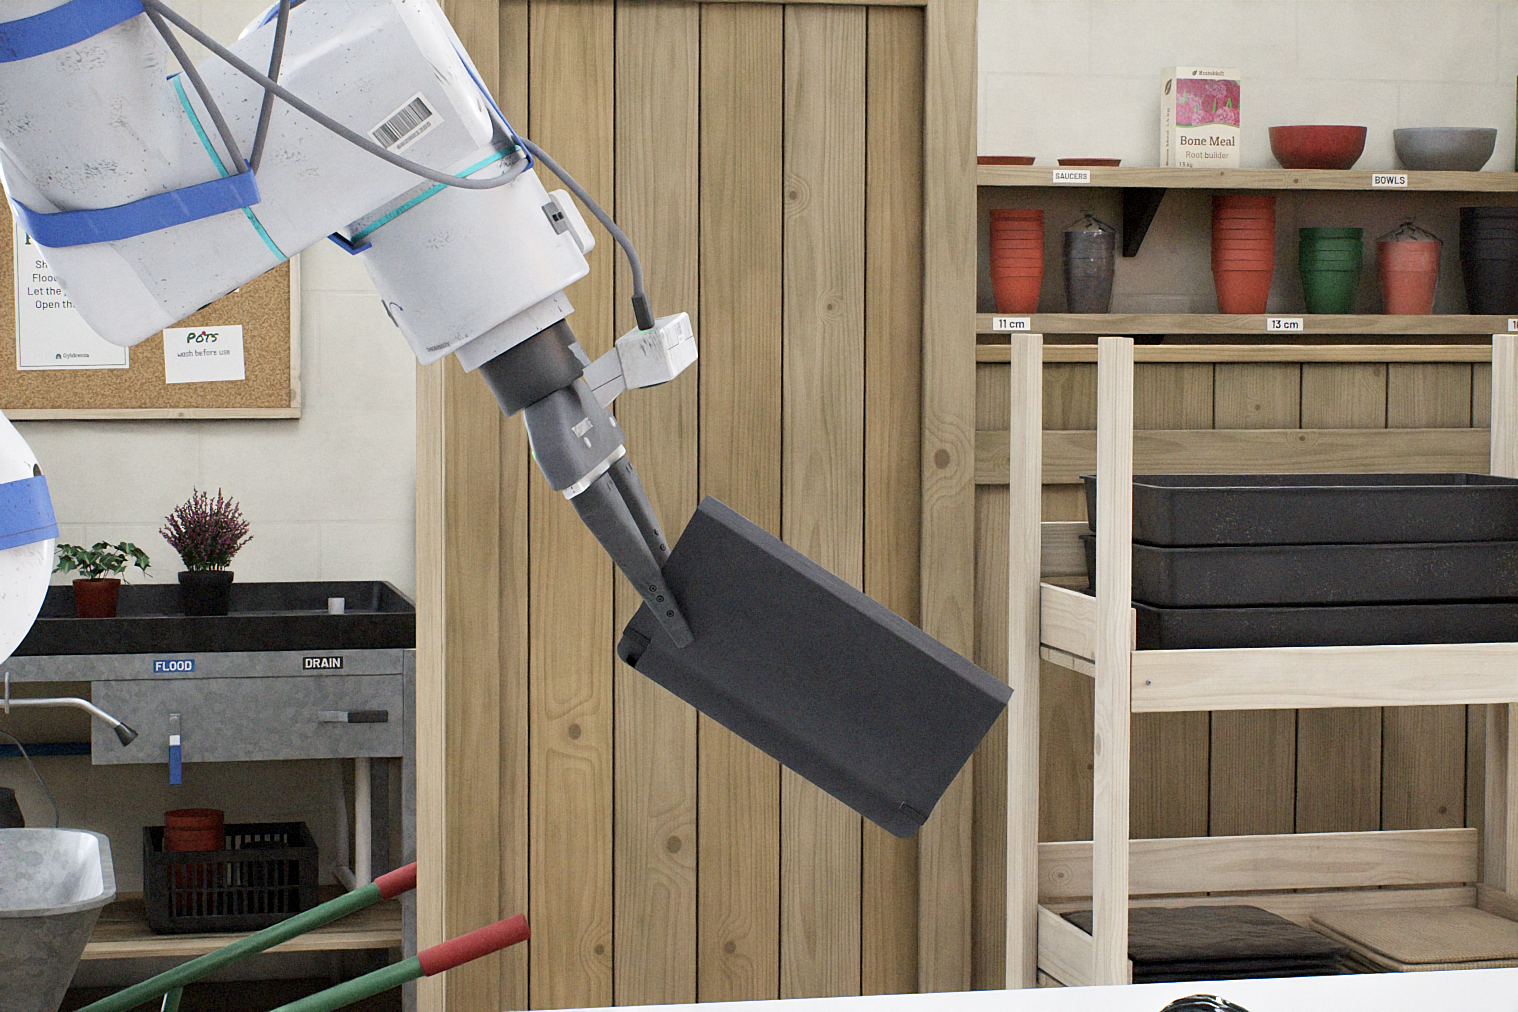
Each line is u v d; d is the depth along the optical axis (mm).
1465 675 3745
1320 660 3705
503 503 4146
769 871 4250
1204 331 6497
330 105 1493
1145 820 4361
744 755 4234
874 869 4282
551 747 4177
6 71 1424
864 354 4248
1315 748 4410
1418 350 4395
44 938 3921
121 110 1450
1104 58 6698
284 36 1474
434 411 4204
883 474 4255
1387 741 4432
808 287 4219
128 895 6197
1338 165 6613
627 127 4155
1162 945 3792
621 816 4203
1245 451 4345
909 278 4248
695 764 4221
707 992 4241
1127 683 3655
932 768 1639
